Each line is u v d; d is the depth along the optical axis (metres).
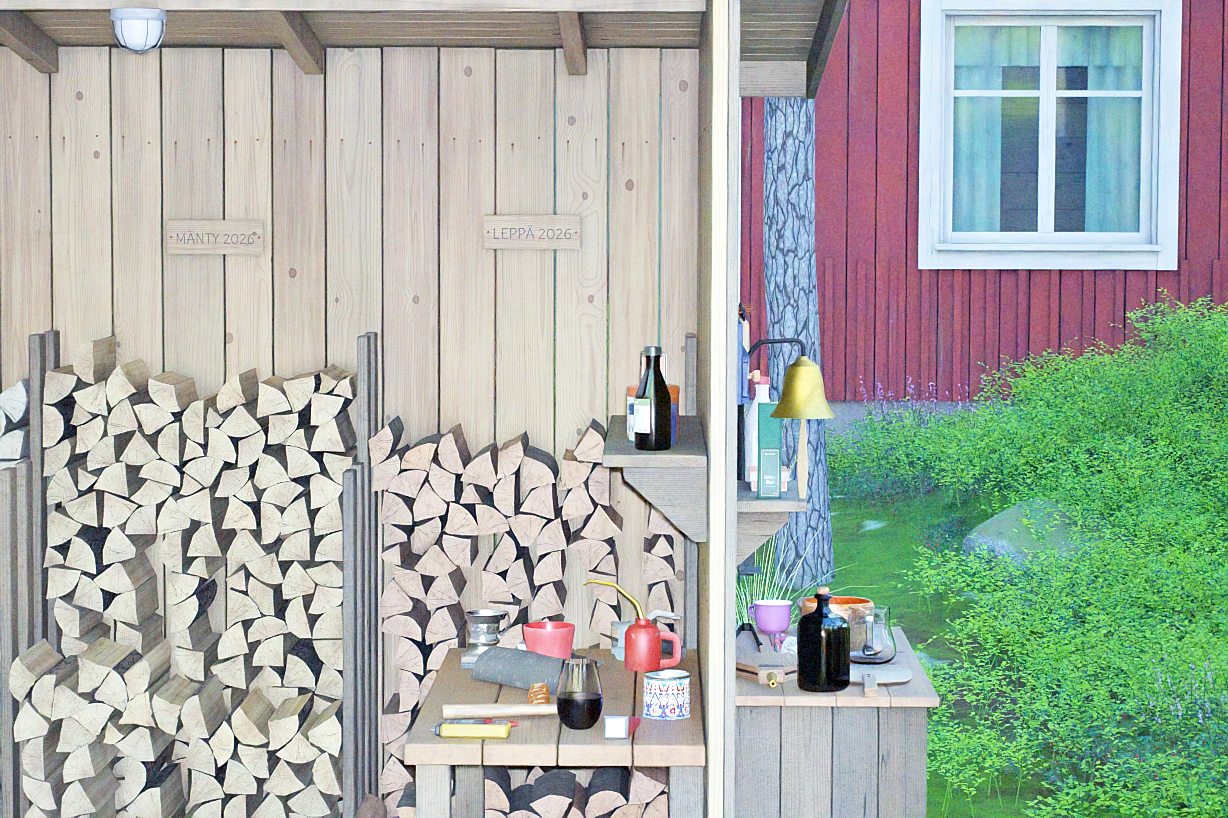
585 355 7.296
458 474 7.123
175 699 6.767
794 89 7.463
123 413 7.006
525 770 7.368
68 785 6.906
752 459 6.660
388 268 7.289
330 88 7.261
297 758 6.722
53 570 7.026
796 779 6.323
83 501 7.025
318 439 7.004
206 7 6.128
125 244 7.296
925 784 6.320
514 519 7.011
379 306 7.296
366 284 7.293
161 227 7.296
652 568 7.003
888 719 6.311
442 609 7.026
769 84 7.465
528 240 7.266
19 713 6.716
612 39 7.160
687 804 5.481
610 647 7.023
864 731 6.314
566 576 7.334
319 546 7.014
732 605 5.267
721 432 5.245
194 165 7.280
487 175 7.270
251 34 7.122
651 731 5.597
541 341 7.295
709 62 5.580
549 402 7.305
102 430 7.005
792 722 6.315
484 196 7.273
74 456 7.085
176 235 7.279
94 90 7.271
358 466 6.871
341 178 7.276
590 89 7.251
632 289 7.283
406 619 7.023
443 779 5.486
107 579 7.031
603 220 7.273
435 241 7.283
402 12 6.821
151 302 7.304
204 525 7.032
